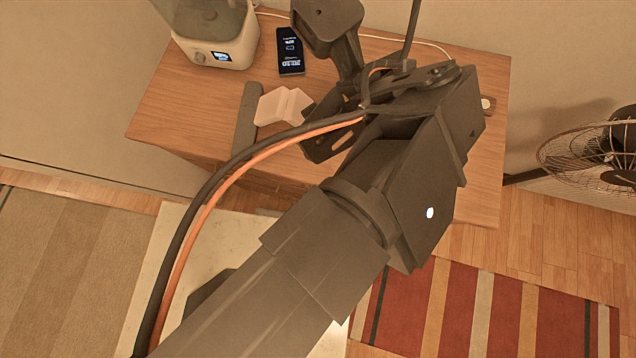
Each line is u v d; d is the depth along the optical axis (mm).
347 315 86
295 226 96
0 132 426
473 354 1185
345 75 204
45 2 443
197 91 583
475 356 1183
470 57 602
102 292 1262
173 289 109
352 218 98
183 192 996
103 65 569
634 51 537
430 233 122
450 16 565
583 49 561
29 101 455
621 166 538
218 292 85
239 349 79
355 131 203
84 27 513
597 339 1198
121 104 636
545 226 1336
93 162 601
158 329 100
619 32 507
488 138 550
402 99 146
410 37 159
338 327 439
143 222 1349
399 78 168
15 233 1338
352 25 176
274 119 486
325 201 102
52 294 1261
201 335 79
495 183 525
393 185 99
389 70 260
